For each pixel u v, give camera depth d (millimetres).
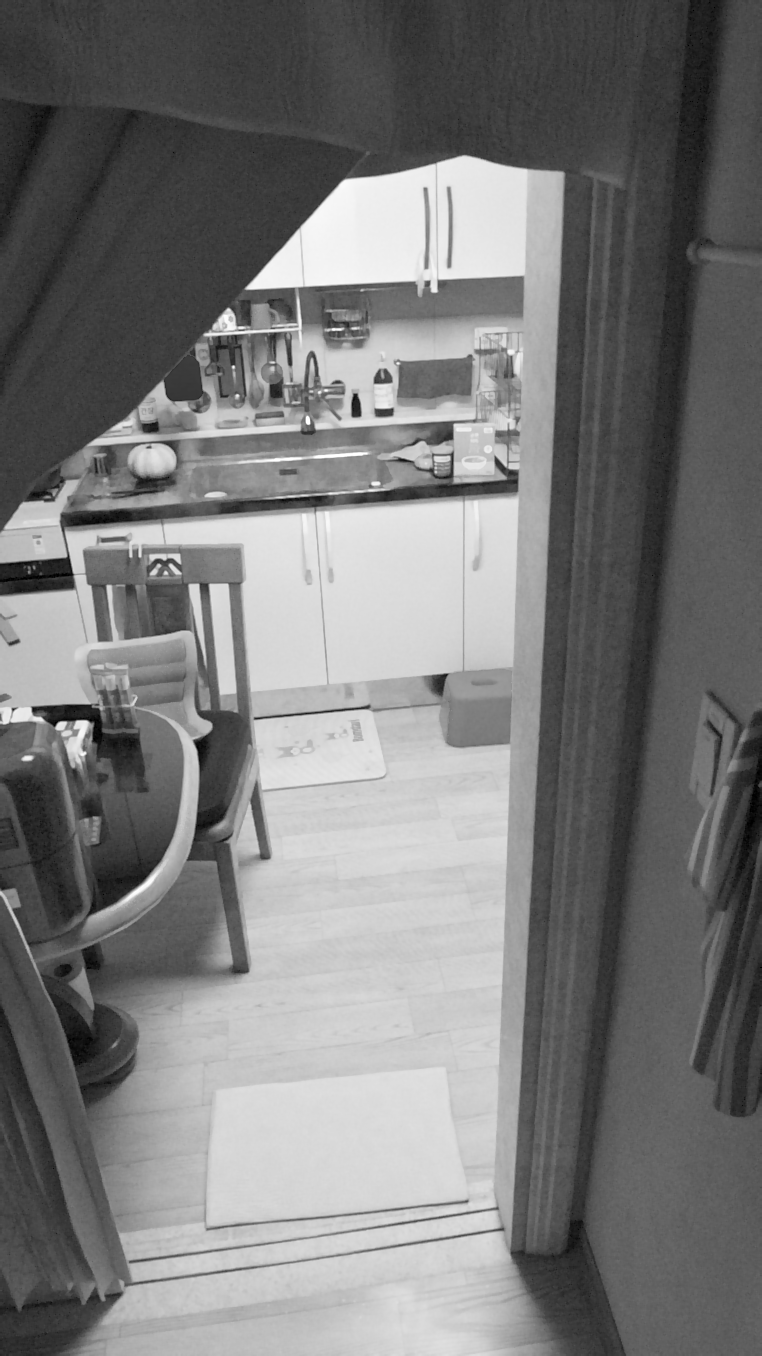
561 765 1137
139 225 762
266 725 3281
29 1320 1560
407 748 3146
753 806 804
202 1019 2147
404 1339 1522
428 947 2328
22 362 804
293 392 3259
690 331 902
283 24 695
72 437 830
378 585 3075
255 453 3325
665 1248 1210
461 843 2688
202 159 746
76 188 750
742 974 793
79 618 2987
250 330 3166
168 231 770
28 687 3076
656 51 780
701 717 944
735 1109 865
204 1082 1993
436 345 3331
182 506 2847
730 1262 1005
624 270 867
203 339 3214
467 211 2869
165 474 3084
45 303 787
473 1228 1686
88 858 1420
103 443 3227
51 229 759
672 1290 1196
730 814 756
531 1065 1403
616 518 981
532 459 1031
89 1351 1516
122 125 738
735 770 749
